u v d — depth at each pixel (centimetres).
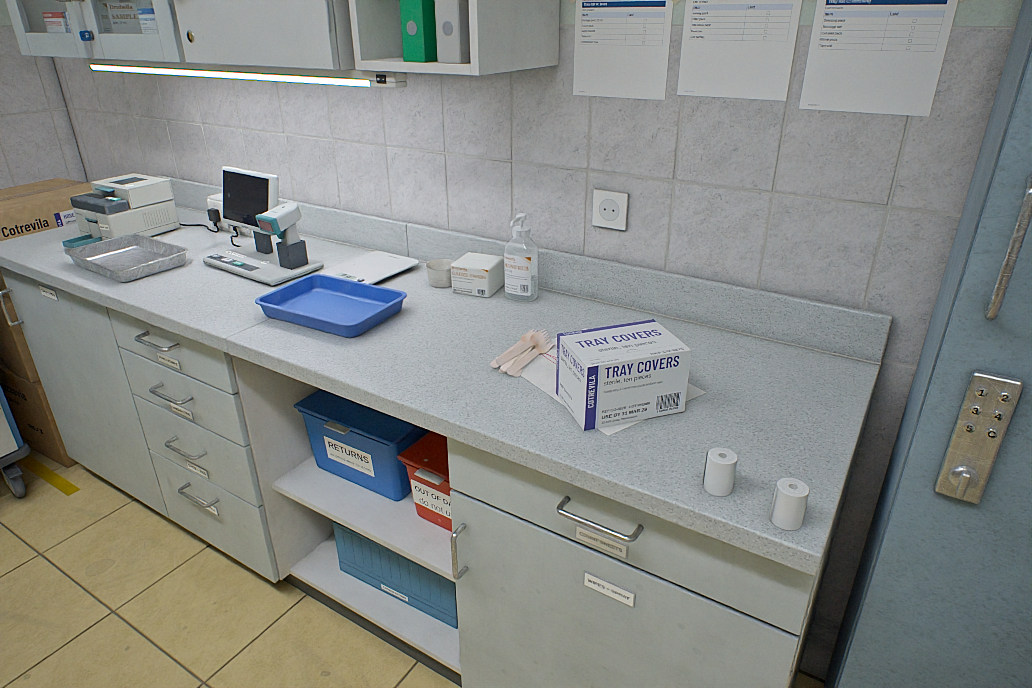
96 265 174.8
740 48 124.7
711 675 108.5
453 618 168.2
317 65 137.2
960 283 75.7
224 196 183.7
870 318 128.0
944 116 111.9
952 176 114.4
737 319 142.6
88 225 203.1
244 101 205.0
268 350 138.0
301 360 133.9
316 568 188.5
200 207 234.6
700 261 144.8
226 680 170.1
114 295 165.9
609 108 143.0
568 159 152.8
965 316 74.7
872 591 93.6
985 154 90.3
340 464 173.6
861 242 126.1
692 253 145.1
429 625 170.6
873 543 107.5
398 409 120.2
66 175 268.4
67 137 265.5
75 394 213.3
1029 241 69.0
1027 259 69.6
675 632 109.3
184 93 219.5
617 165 146.9
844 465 101.7
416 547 153.6
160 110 230.1
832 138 122.2
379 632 179.9
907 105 114.0
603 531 103.8
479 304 158.8
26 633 183.4
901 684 96.7
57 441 244.4
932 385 79.3
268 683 169.2
